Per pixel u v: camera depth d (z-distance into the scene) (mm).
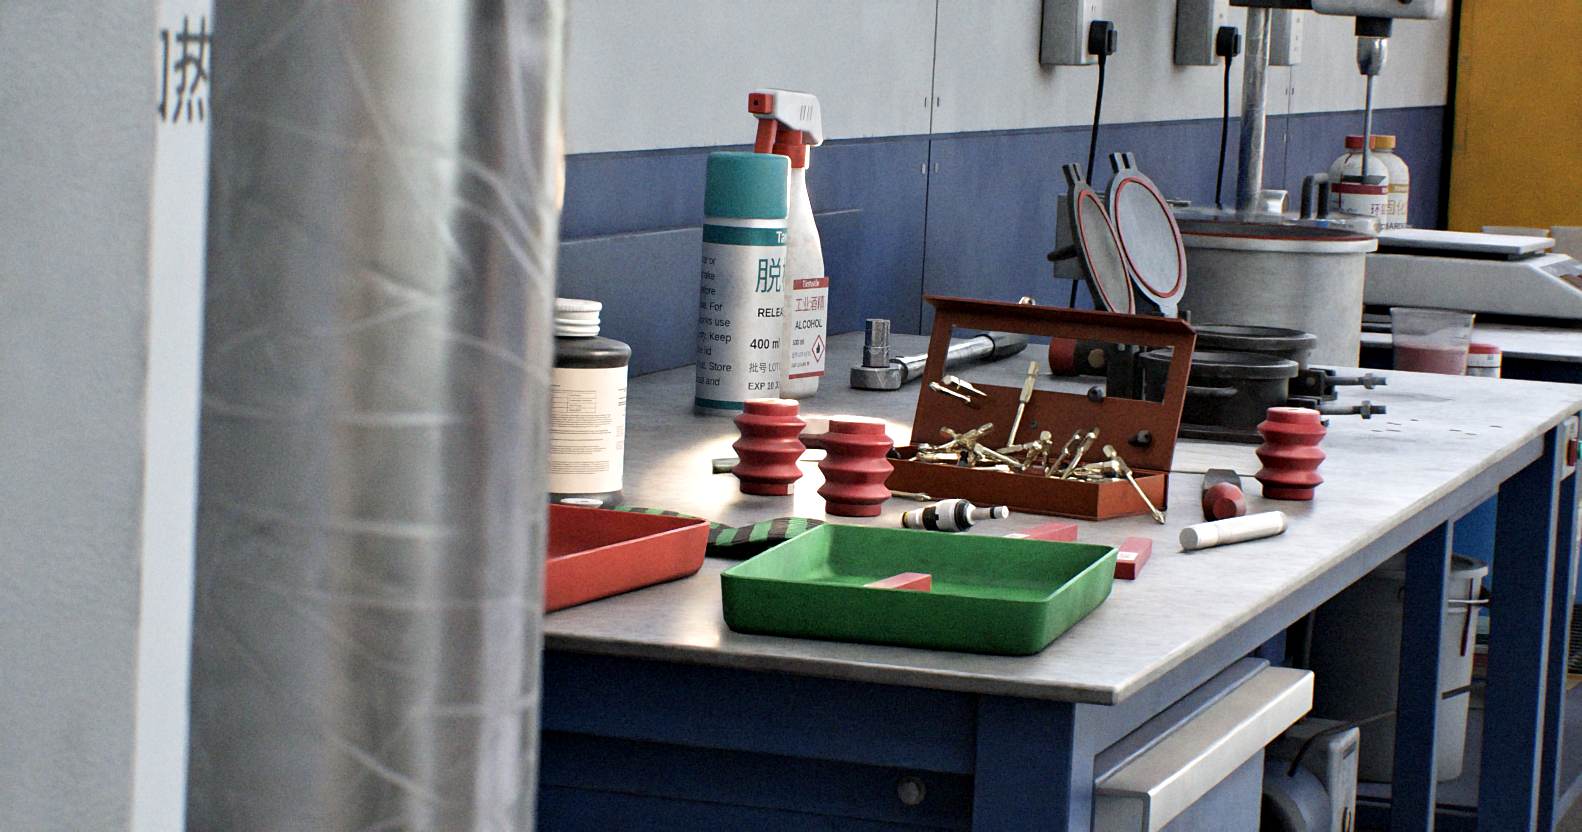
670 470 2834
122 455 337
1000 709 2073
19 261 318
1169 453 2744
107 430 335
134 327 338
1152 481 2727
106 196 331
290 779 250
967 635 2091
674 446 2986
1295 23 6092
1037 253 4932
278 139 248
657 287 3546
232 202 251
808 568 2301
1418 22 7475
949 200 4539
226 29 252
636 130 3560
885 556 2338
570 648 2096
